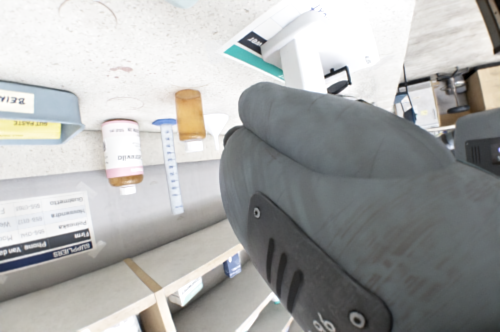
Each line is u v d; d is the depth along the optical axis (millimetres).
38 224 289
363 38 186
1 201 241
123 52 159
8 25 82
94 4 98
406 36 180
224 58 208
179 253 440
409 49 1626
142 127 442
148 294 277
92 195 384
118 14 114
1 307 189
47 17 92
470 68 2013
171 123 429
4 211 243
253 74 259
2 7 68
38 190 298
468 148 294
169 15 129
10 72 126
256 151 54
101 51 149
